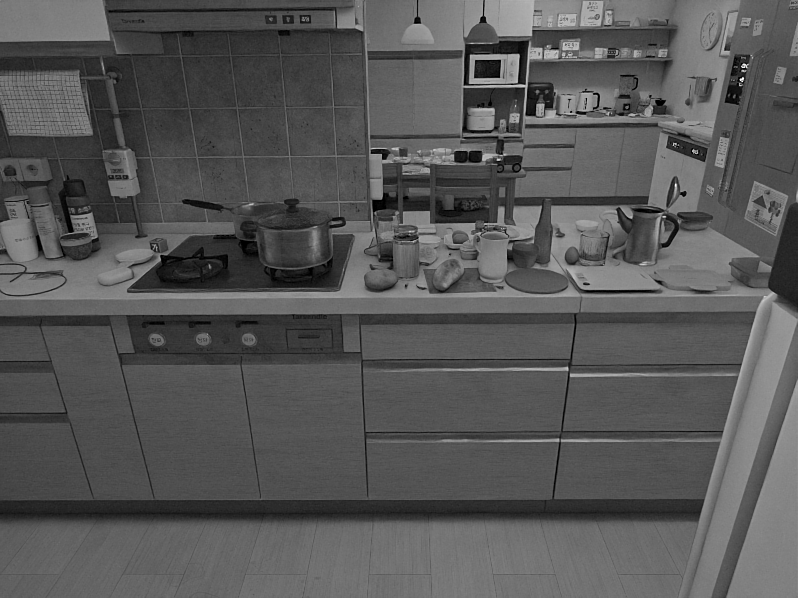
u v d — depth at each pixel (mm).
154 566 1740
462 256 1758
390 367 1619
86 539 1839
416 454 1737
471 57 5179
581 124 5349
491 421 1683
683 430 1691
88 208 1816
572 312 1510
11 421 1704
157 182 1977
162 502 1918
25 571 1727
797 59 2652
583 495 1799
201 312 1519
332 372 1617
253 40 1787
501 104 5812
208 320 1547
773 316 265
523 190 5615
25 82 1559
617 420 1678
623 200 5729
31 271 1699
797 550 246
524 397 1647
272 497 1813
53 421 1702
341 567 1730
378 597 1633
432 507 1917
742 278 1552
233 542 1822
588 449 1723
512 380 1623
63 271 1697
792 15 2685
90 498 1821
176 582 1686
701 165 3717
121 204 2013
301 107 1868
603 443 1713
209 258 1656
